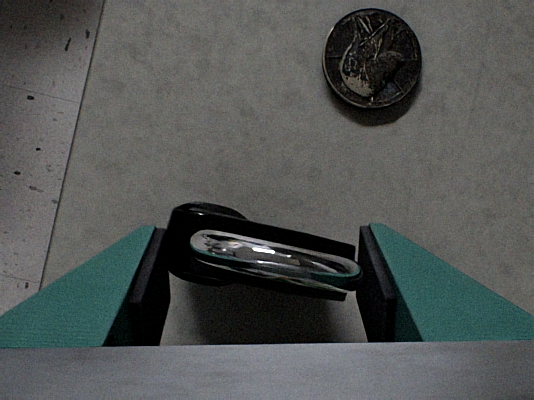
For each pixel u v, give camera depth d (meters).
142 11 0.178
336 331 0.183
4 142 1.059
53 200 1.065
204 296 0.180
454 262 0.185
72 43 1.066
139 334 0.112
